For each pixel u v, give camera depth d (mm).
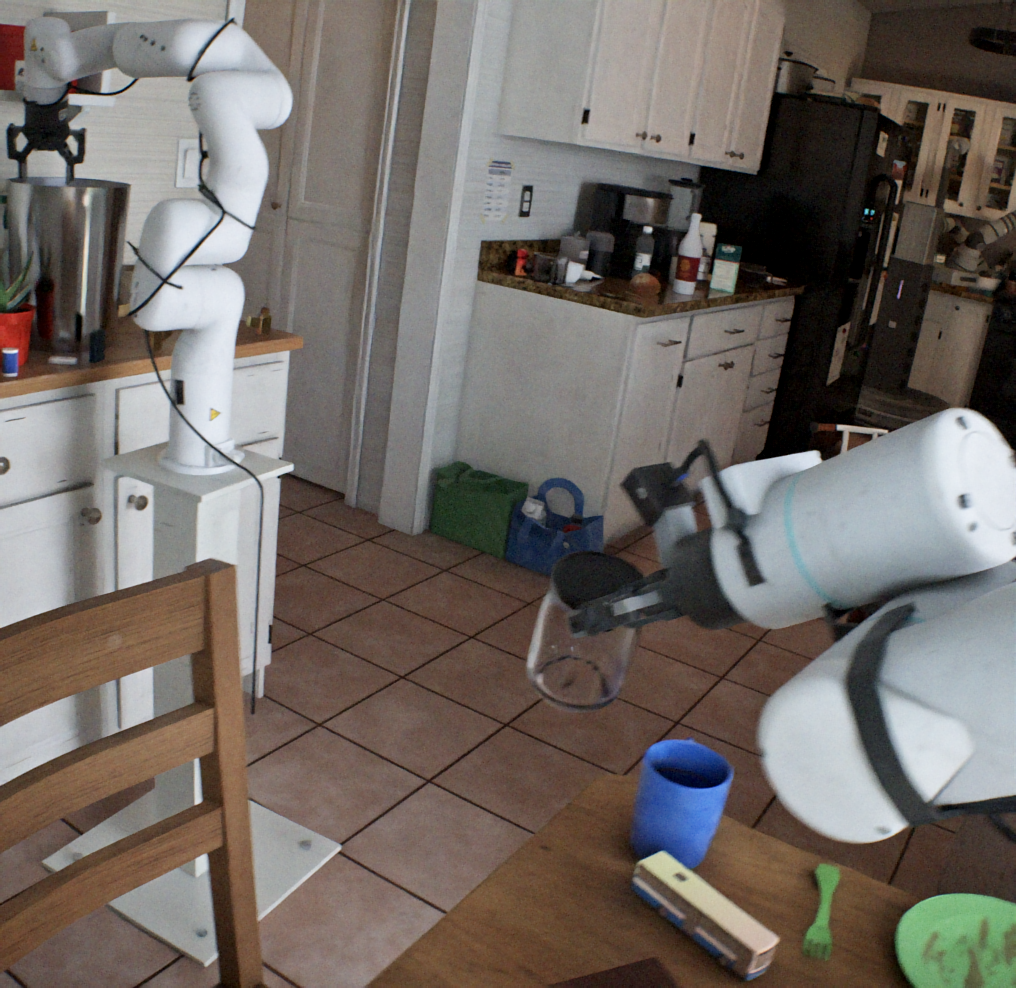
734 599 697
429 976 762
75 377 1680
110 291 1802
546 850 929
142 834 926
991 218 6165
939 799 508
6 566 1691
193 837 967
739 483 677
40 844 1845
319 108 3479
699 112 3806
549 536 3394
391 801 2163
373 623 2920
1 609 1705
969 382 6204
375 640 2827
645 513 788
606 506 3413
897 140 4667
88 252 1728
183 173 2270
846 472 620
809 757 533
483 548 3514
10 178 1733
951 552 570
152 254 1392
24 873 1763
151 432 1885
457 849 2044
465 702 2589
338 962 1705
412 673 2688
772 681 2914
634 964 689
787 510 653
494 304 3431
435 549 3487
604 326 3239
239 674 973
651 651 2995
